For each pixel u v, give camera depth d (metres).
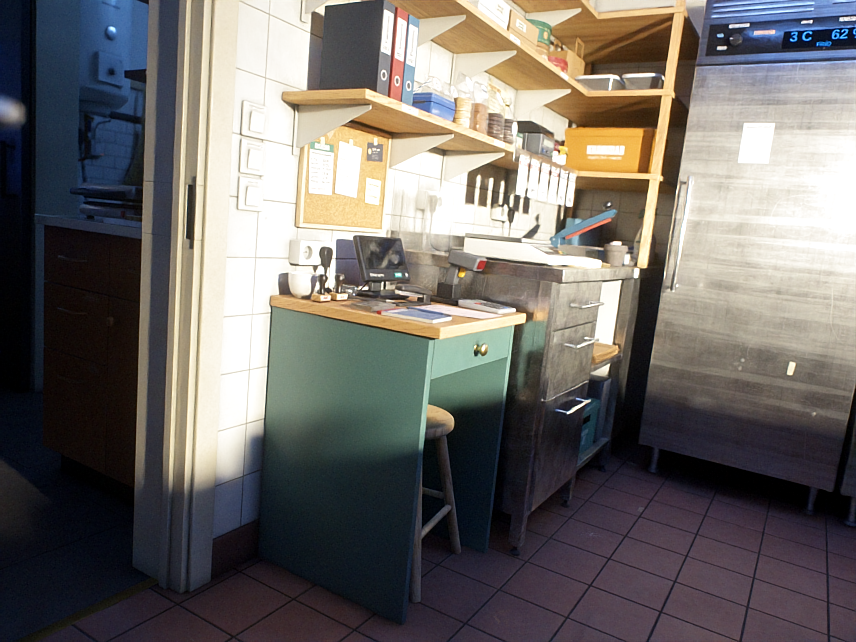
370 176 1.998
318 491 1.703
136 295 1.885
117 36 3.433
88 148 3.852
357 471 1.627
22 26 2.840
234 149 1.554
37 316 3.088
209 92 1.458
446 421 1.800
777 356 2.479
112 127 3.963
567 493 2.380
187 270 1.520
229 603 1.615
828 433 2.411
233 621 1.547
